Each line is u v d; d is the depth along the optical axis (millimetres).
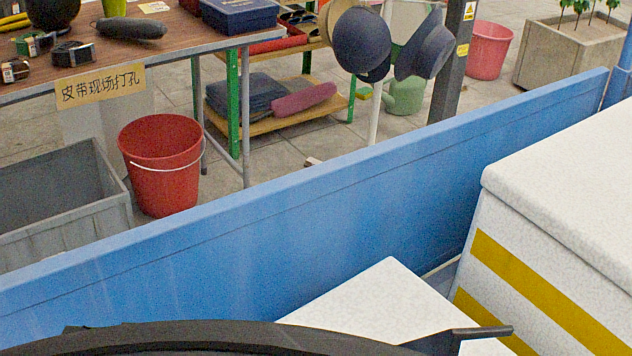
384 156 657
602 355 550
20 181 1611
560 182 623
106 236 1516
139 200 1802
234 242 579
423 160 715
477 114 753
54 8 1220
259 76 2392
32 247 1363
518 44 3557
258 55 1984
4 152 2100
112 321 529
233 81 1956
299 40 2069
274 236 613
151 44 1261
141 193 1760
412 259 842
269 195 573
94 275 484
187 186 1786
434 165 738
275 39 2023
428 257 873
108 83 1165
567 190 609
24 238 1340
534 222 597
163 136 1907
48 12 1220
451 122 727
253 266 619
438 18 1559
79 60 1140
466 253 712
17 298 441
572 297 573
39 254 1395
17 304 444
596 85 958
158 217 1817
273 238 614
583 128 746
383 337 569
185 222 524
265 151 2218
